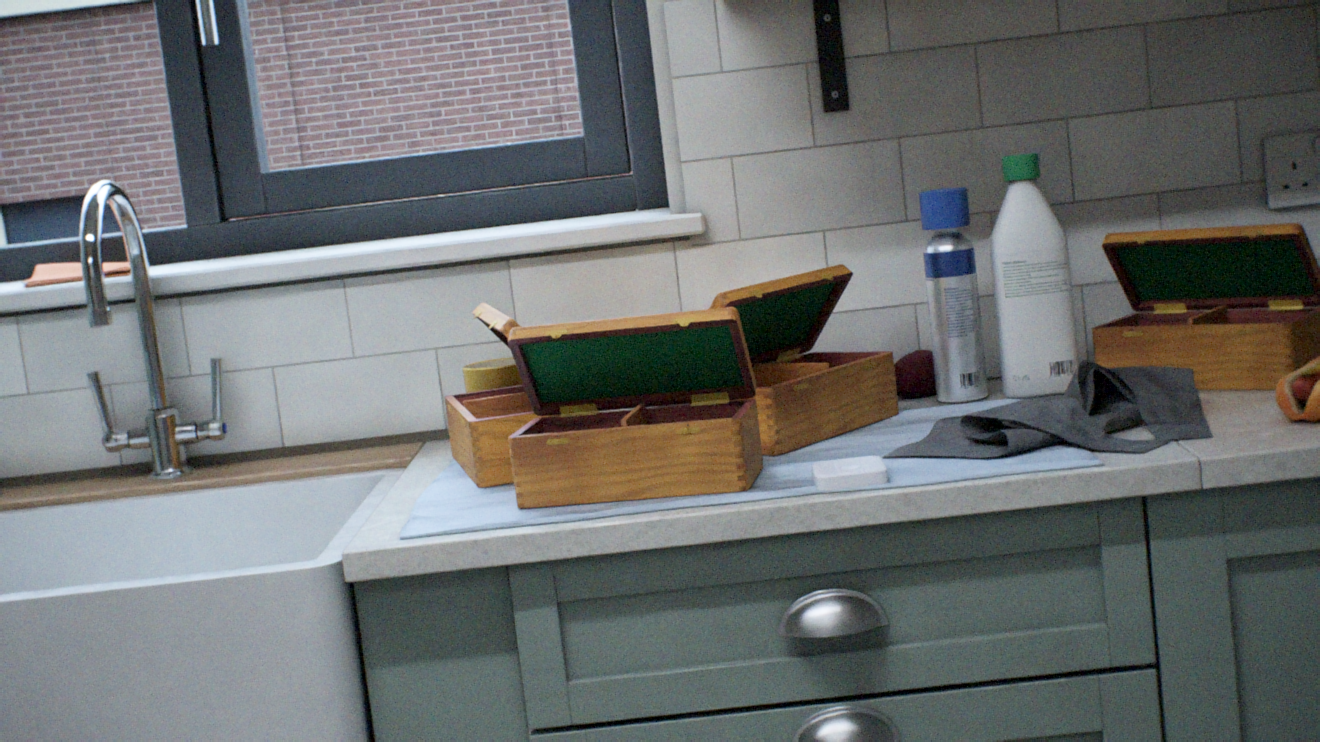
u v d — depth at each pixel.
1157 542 1.966
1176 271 2.381
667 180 2.525
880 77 2.495
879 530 1.969
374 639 2.009
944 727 1.994
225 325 2.547
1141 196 2.510
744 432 2.015
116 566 2.455
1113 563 1.970
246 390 2.557
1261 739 2.000
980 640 1.982
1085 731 1.993
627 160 2.693
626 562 1.976
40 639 1.973
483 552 1.955
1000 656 1.984
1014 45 2.487
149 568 2.455
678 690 1.993
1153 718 1.990
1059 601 1.984
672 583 1.978
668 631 1.993
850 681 1.989
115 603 1.967
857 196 2.514
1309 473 1.934
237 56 2.682
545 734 2.001
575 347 2.087
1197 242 2.317
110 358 2.554
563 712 1.997
